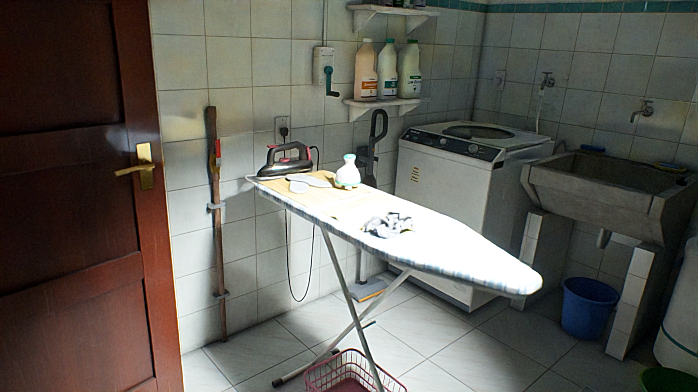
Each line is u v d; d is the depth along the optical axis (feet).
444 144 7.962
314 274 8.287
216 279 6.919
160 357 5.496
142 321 5.233
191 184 6.213
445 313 8.267
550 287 9.016
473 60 9.611
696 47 6.969
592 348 7.502
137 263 4.951
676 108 7.305
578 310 7.552
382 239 4.288
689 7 6.937
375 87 7.401
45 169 4.075
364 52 7.099
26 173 3.969
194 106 5.932
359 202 5.202
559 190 7.000
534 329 7.928
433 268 3.900
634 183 7.669
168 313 5.426
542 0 8.583
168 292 5.351
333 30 7.036
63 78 4.005
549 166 7.744
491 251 4.150
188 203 6.264
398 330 7.723
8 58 3.670
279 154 7.030
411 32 8.005
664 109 7.429
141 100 4.538
